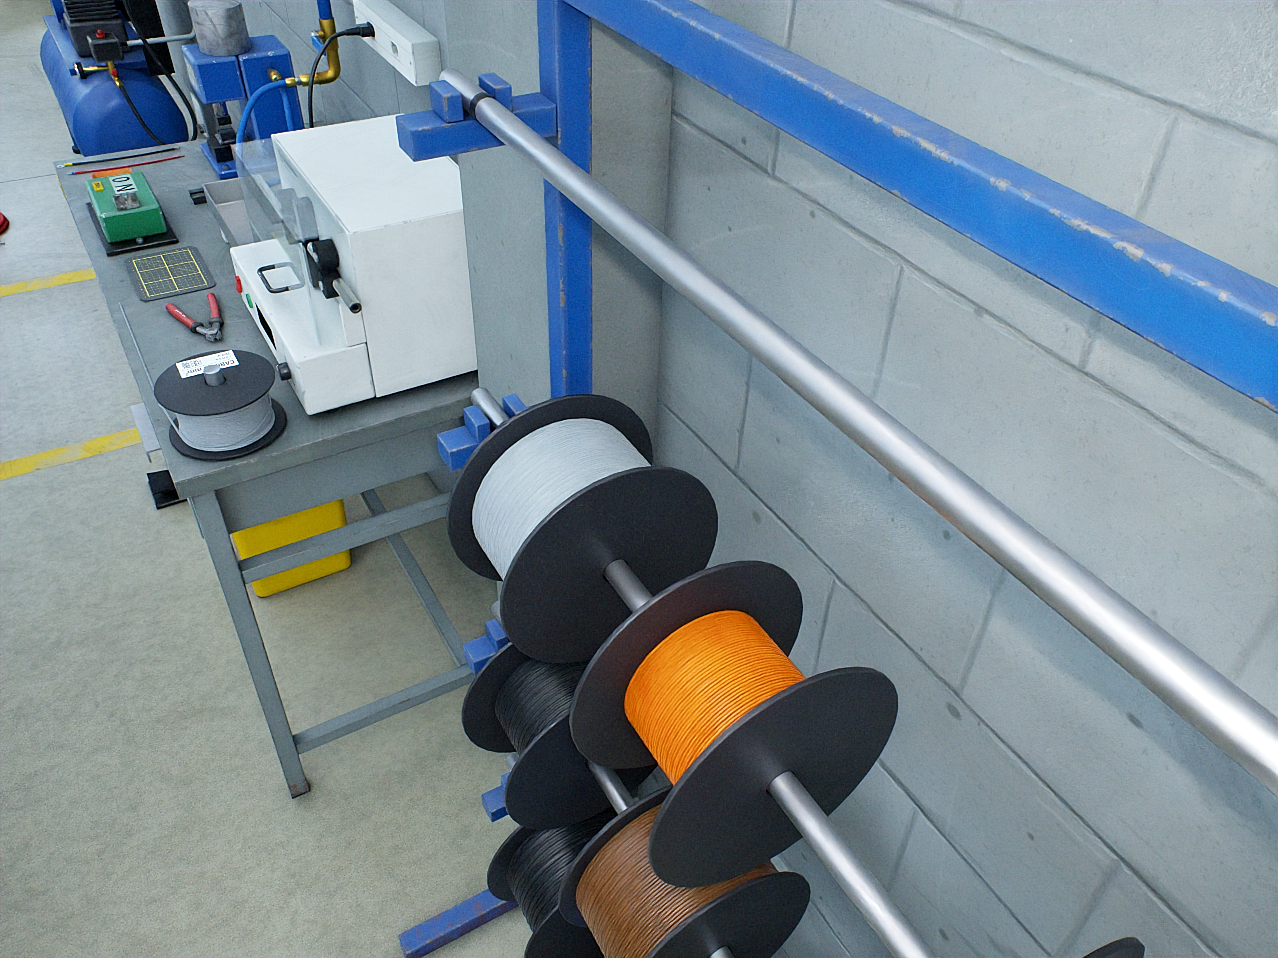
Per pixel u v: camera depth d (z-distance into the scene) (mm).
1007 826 1041
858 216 949
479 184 1359
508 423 1019
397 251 1505
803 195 1010
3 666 2288
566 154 1032
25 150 4363
